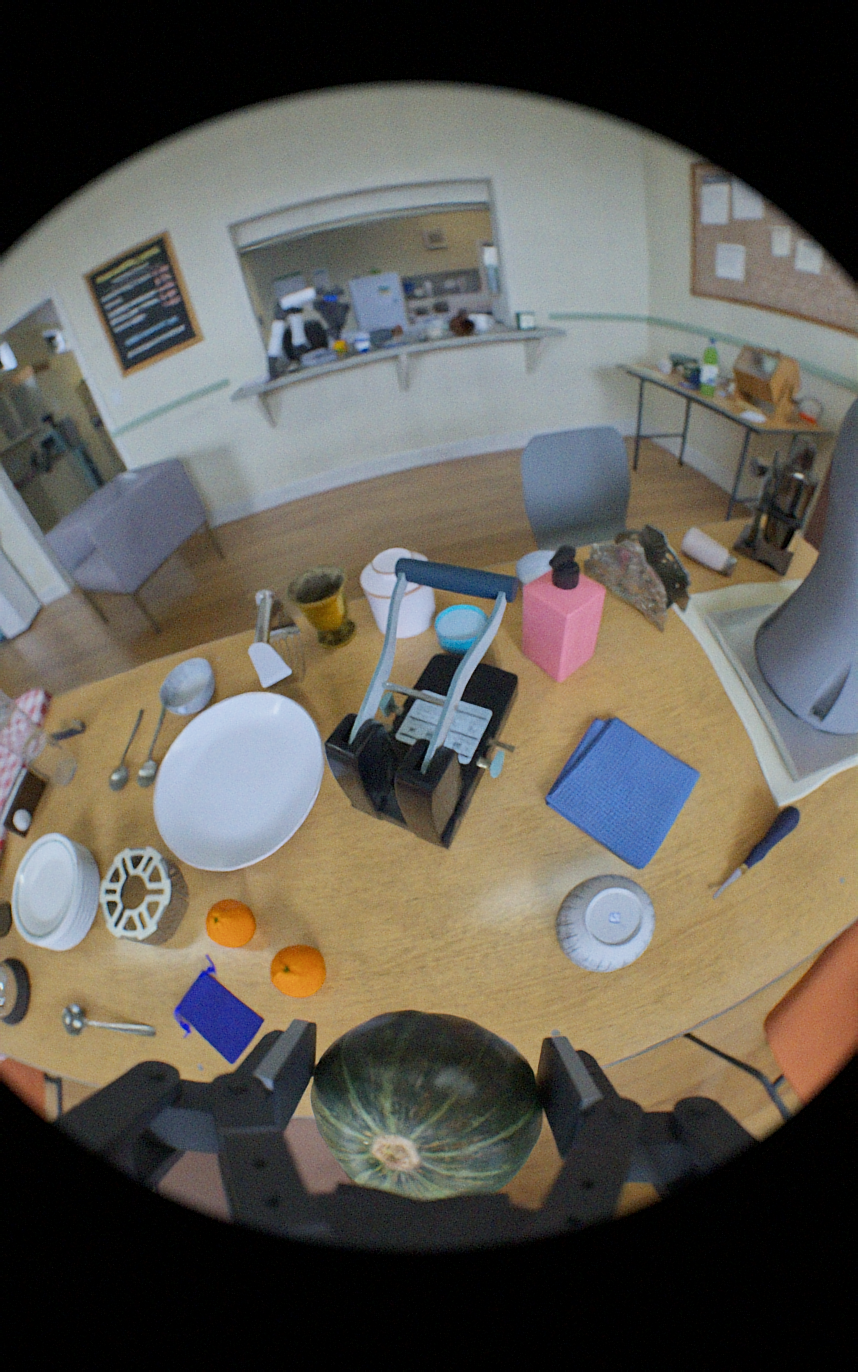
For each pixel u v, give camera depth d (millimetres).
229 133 952
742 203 899
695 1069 590
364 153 1207
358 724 411
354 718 419
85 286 1355
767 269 1042
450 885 421
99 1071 279
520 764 501
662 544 578
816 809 362
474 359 2307
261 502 2780
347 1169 66
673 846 394
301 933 405
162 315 1668
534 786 479
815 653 392
